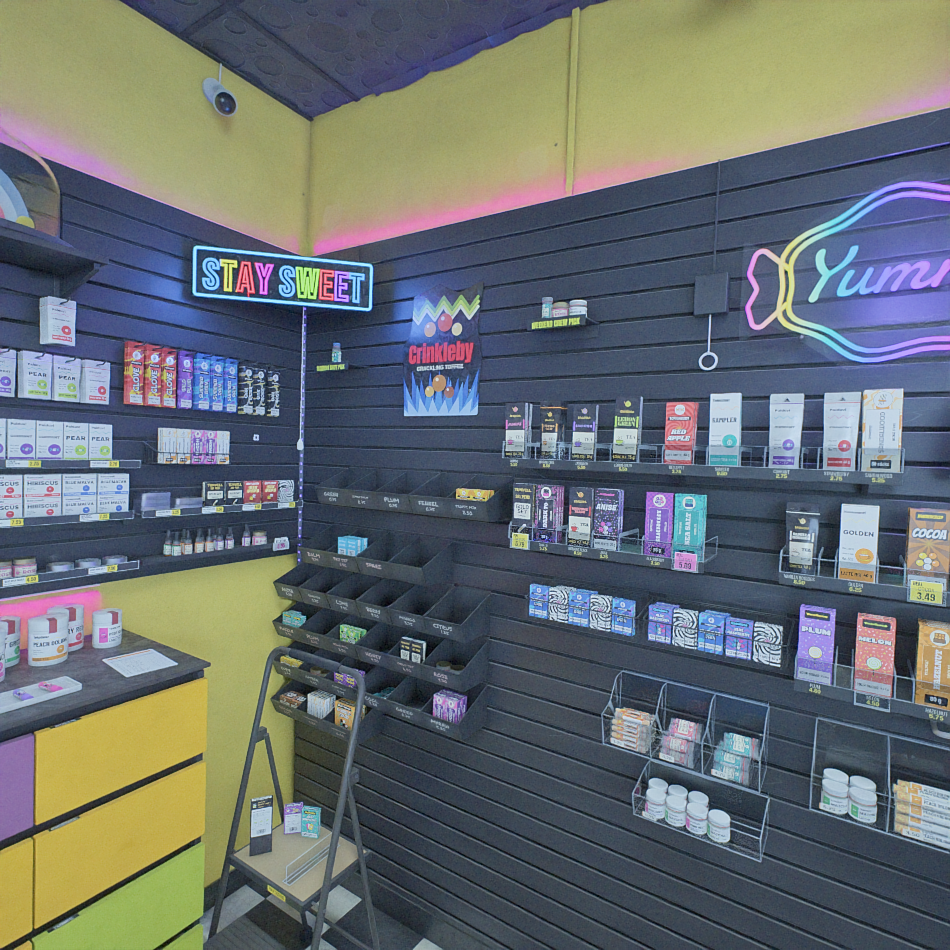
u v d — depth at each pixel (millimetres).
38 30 1590
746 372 1465
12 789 1210
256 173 2175
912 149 1277
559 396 1749
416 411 2049
